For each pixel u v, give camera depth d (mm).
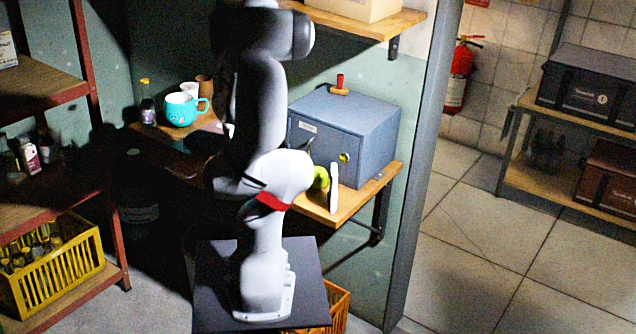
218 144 2042
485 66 3585
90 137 2678
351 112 1893
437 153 3806
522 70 3465
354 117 1865
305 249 1637
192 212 2957
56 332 2416
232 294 1464
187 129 2167
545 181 3348
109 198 2335
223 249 1619
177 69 2534
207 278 1520
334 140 1848
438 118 2005
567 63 2892
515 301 2707
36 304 2297
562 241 3101
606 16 3081
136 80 2739
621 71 2839
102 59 2580
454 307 2655
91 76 2054
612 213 3097
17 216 2065
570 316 2645
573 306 2699
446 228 3143
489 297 2721
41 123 2397
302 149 1948
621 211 3064
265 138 1205
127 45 2661
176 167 2114
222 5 2219
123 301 2580
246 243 1397
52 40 2345
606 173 3023
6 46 2081
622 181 2983
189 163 2058
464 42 3478
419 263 2895
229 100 1457
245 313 1412
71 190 2212
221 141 2061
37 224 2088
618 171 2998
